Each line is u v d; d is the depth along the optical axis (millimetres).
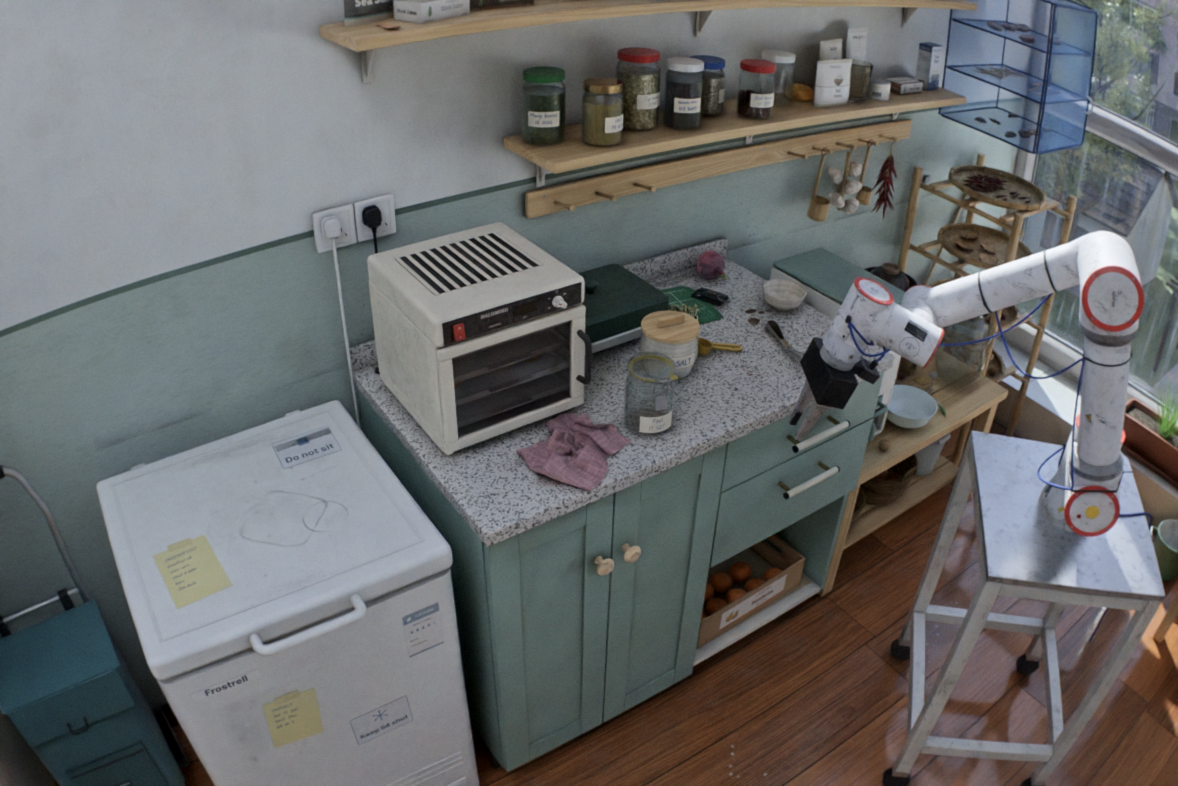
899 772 1895
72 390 1527
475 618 1711
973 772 1960
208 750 1374
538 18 1513
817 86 2084
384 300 1661
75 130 1305
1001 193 2638
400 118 1679
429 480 1675
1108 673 1575
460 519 1592
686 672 2156
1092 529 1447
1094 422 1371
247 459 1649
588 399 1810
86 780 1518
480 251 1692
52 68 1217
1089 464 1411
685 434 1718
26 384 1456
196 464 1630
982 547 1615
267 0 1403
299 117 1557
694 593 1984
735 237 2383
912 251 2924
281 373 1799
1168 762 1844
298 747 1499
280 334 1755
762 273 2518
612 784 1992
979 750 1796
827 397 1612
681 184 2181
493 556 1539
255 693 1377
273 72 1483
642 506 1723
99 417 1588
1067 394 3084
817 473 2043
